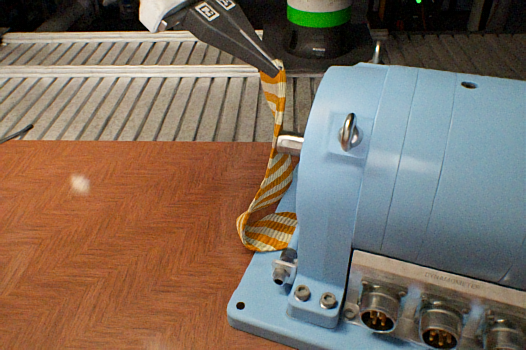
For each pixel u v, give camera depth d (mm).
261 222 576
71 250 564
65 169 698
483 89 362
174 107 842
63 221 606
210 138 756
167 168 691
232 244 563
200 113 823
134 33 1091
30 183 674
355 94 382
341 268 430
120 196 643
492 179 330
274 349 449
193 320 479
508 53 973
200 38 412
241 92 882
